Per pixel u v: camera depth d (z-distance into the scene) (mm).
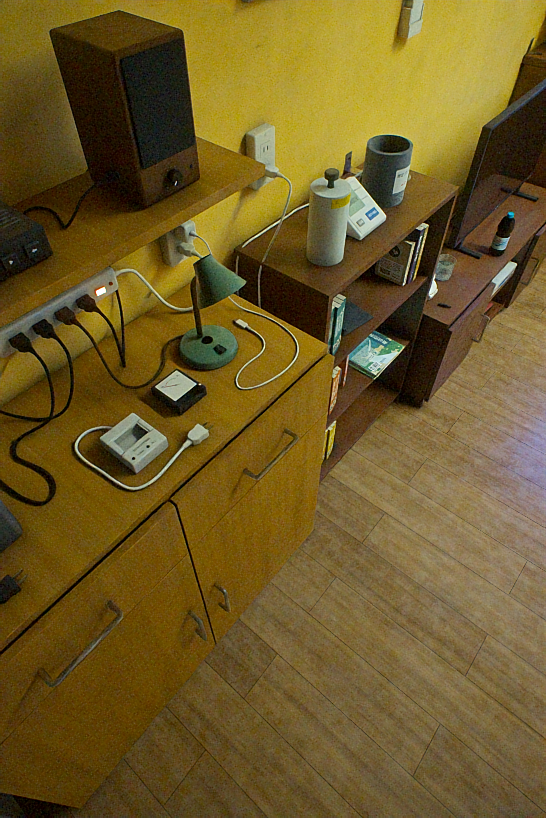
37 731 890
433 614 1620
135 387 1000
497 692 1487
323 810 1321
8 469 896
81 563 789
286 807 1325
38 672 792
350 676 1510
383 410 2061
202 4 914
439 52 1625
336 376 1563
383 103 1518
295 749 1400
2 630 729
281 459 1154
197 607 1206
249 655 1545
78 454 908
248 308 1167
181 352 1053
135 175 747
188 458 909
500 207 2285
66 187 829
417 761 1385
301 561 1728
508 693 1485
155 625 1062
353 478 1932
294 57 1147
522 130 1917
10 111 759
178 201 804
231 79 1041
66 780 1102
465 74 1839
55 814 1321
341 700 1472
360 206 1311
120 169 762
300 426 1144
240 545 1225
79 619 811
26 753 899
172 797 1338
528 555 1743
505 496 1884
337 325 1366
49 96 790
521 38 2064
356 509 1850
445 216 1528
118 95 669
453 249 2088
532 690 1491
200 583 1144
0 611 745
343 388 1749
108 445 894
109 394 1004
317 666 1526
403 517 1830
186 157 794
